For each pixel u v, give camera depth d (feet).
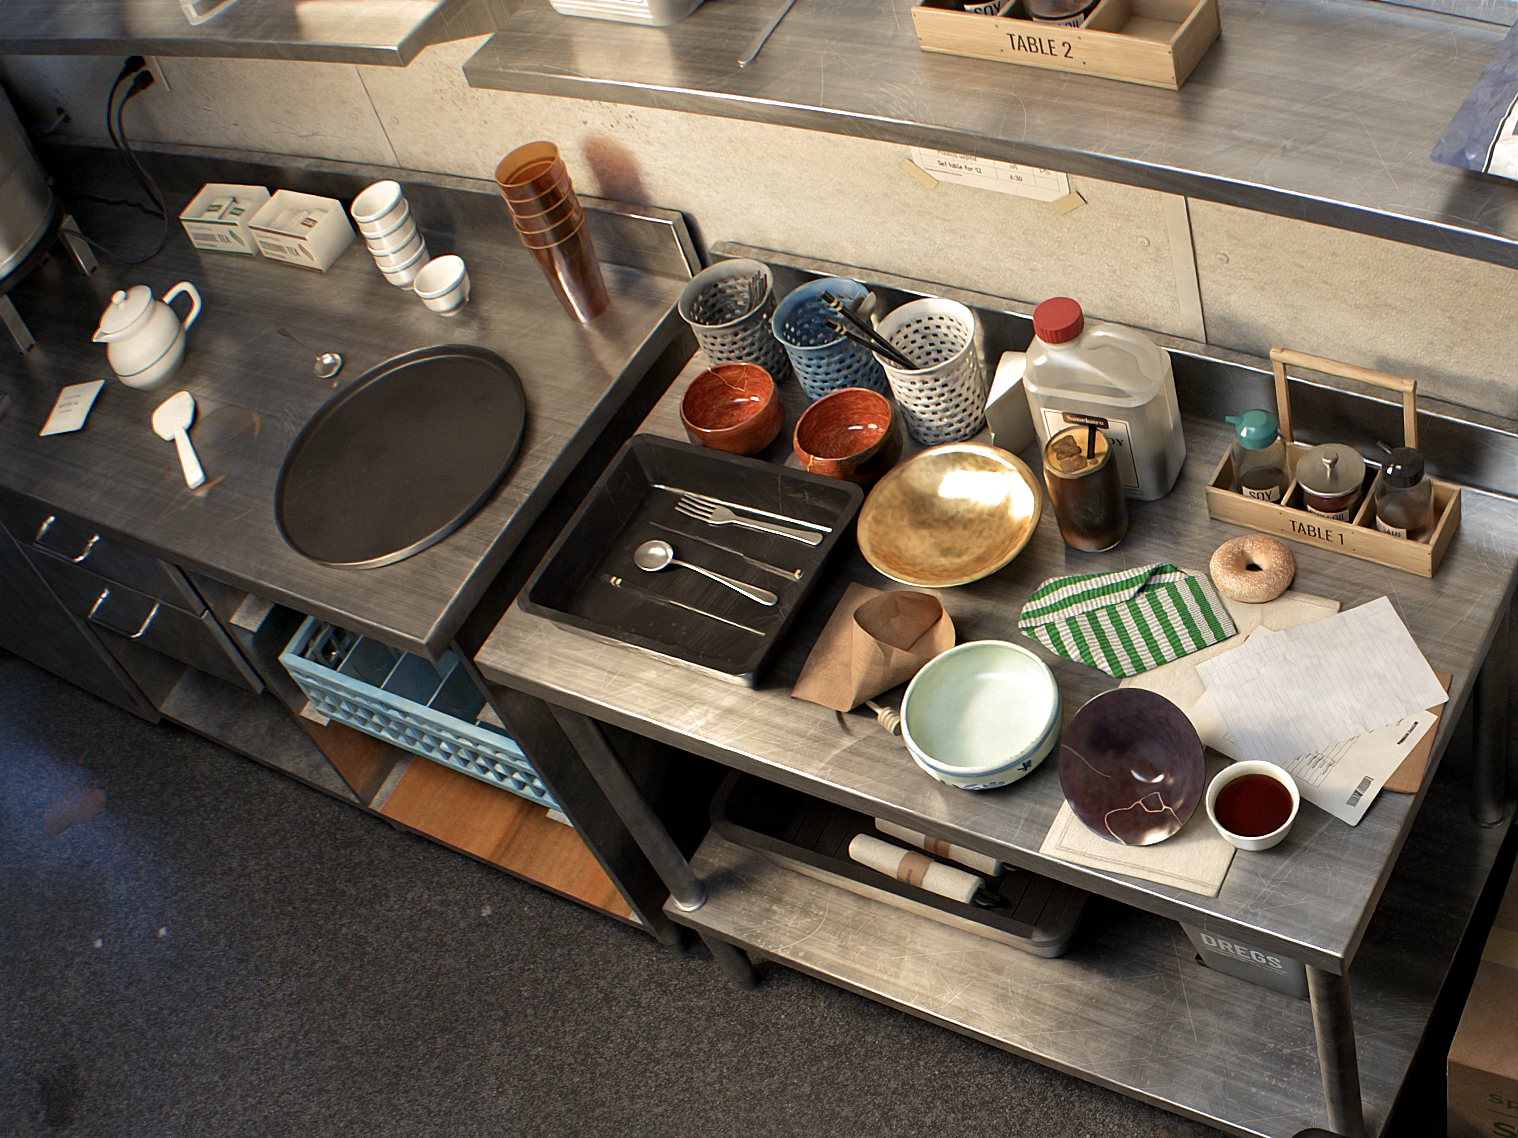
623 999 9.175
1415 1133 8.546
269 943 9.492
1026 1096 8.773
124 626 8.537
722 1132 8.771
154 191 8.527
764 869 8.500
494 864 9.089
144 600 8.026
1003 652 6.391
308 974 9.373
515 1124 8.851
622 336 7.390
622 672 6.648
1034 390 6.486
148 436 7.462
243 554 6.988
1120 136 4.965
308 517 7.028
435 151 7.585
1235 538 6.739
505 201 7.525
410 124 7.476
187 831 9.932
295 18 5.694
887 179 6.742
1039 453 7.020
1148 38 5.167
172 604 7.869
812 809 8.636
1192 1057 7.884
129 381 7.495
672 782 8.614
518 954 9.350
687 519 6.992
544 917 9.454
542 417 7.191
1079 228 6.597
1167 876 6.046
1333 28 5.162
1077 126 5.004
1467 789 8.452
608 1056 9.016
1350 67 5.058
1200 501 6.840
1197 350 6.782
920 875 8.281
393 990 9.288
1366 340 6.527
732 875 8.496
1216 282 6.570
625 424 7.471
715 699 6.550
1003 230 6.754
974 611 6.658
